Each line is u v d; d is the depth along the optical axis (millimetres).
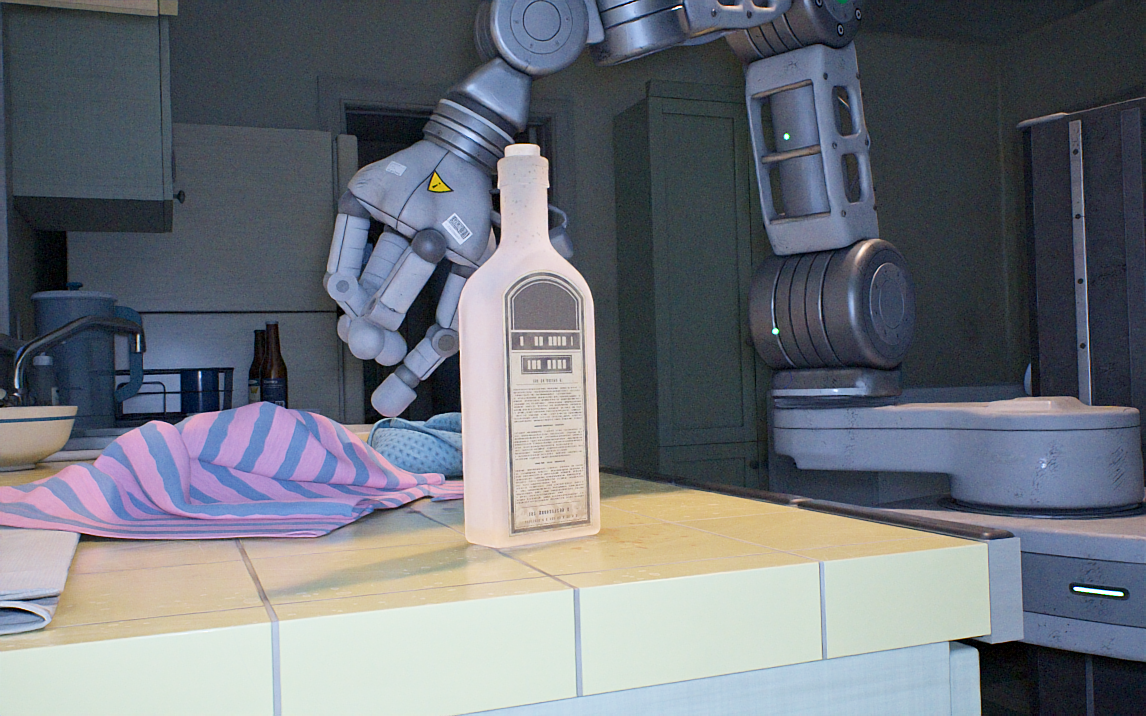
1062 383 967
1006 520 726
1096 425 738
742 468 3993
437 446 825
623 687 385
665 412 3870
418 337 6544
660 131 3890
